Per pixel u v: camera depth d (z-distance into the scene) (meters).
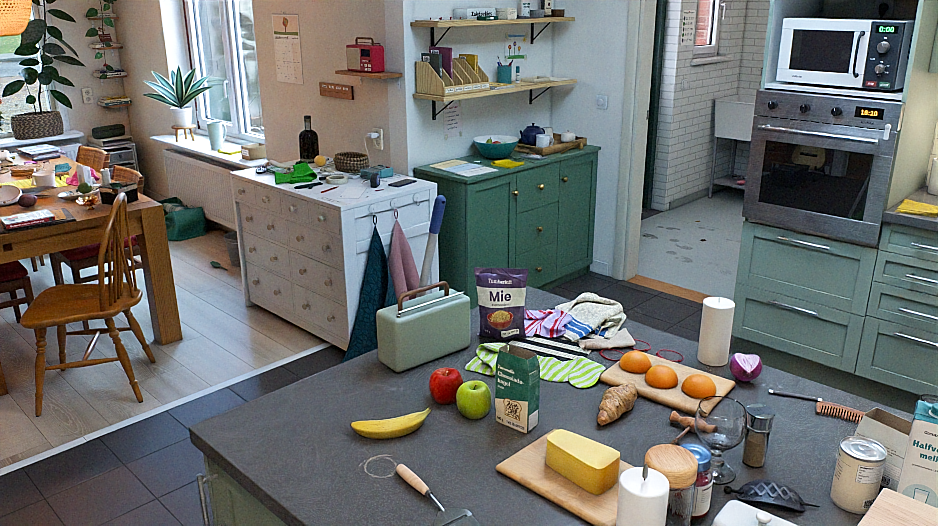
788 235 3.348
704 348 1.783
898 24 2.862
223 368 3.698
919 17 2.794
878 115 2.940
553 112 4.868
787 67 3.202
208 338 4.022
